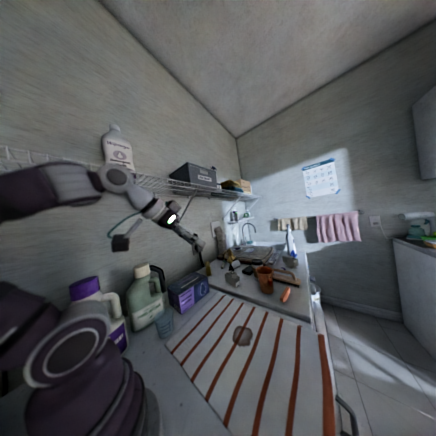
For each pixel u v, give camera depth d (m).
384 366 0.899
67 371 0.135
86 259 0.525
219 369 0.291
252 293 0.548
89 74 0.603
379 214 1.197
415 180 1.057
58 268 0.464
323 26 0.890
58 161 0.135
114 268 0.597
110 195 0.617
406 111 1.052
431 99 0.886
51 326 0.138
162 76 0.966
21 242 0.410
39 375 0.124
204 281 0.587
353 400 0.769
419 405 0.718
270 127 1.723
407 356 0.935
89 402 0.141
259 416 0.217
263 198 1.878
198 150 1.228
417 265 0.925
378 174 1.177
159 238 0.798
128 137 0.715
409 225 1.097
